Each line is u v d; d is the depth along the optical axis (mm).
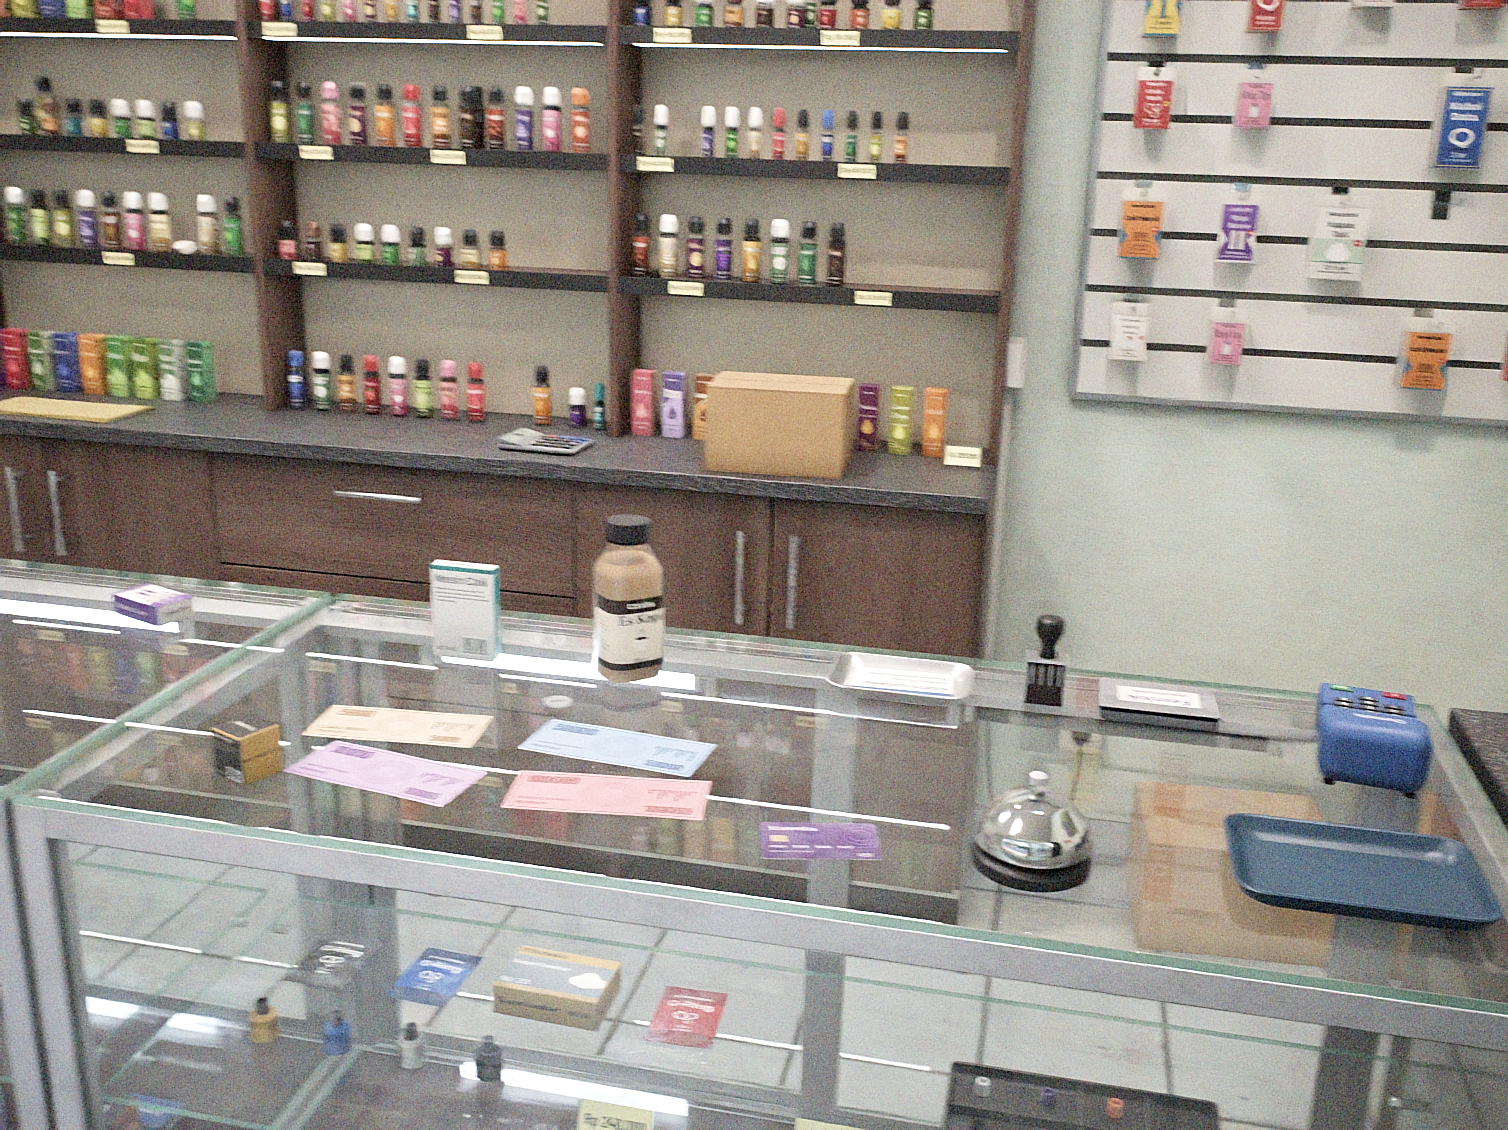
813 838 1032
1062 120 2560
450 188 2831
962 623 2467
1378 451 2601
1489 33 2357
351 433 2712
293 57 2826
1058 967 917
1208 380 2610
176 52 2877
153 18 2867
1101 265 2594
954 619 2469
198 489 2727
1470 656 2668
